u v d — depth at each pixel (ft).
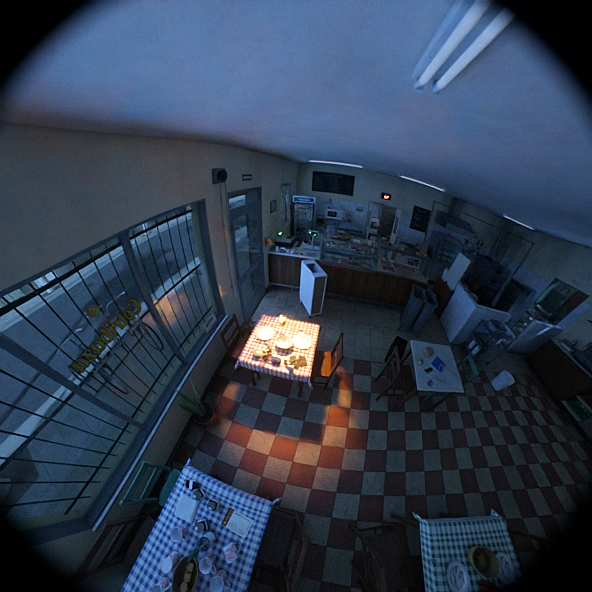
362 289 12.545
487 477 3.231
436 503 3.130
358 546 2.566
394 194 14.075
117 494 2.075
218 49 0.737
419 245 16.217
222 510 2.407
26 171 0.817
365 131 3.080
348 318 11.990
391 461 4.875
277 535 2.419
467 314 8.362
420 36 0.478
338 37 0.643
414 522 2.303
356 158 7.751
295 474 4.827
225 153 5.270
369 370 8.799
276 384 8.224
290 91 1.608
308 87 1.479
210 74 1.054
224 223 6.889
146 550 1.362
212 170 4.997
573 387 3.794
